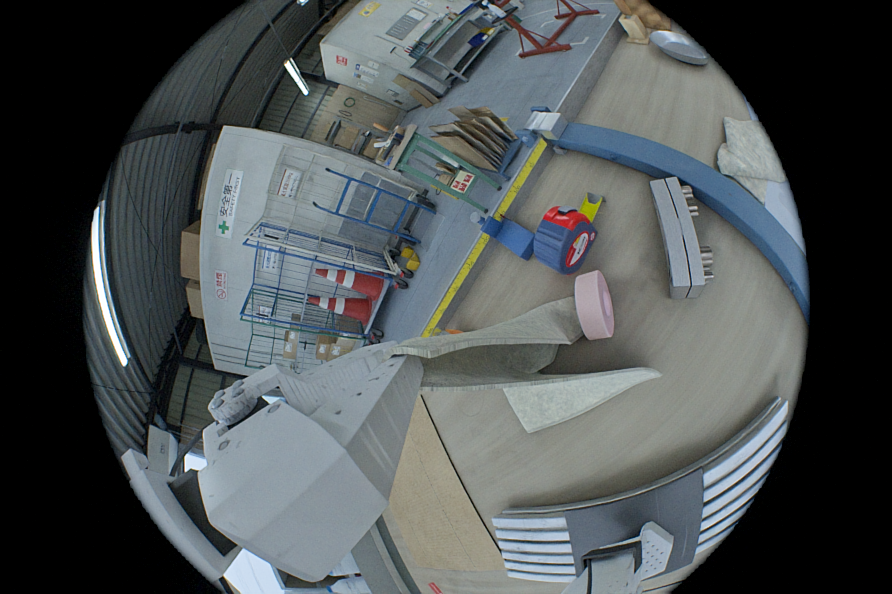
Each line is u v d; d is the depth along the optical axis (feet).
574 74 3.182
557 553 0.449
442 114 9.006
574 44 2.886
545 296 0.965
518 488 0.823
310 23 4.617
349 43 5.349
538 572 0.442
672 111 0.377
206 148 5.111
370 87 11.320
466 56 7.384
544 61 3.978
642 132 0.562
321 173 6.021
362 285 7.348
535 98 4.307
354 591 0.840
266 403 0.190
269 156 4.749
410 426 1.594
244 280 6.696
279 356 9.406
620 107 0.625
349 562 1.209
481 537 0.840
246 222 5.599
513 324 0.587
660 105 0.422
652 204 0.584
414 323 7.024
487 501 0.925
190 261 4.975
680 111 0.335
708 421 0.299
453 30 5.300
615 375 0.546
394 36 5.848
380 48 6.257
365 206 7.190
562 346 0.857
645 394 0.541
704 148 0.304
